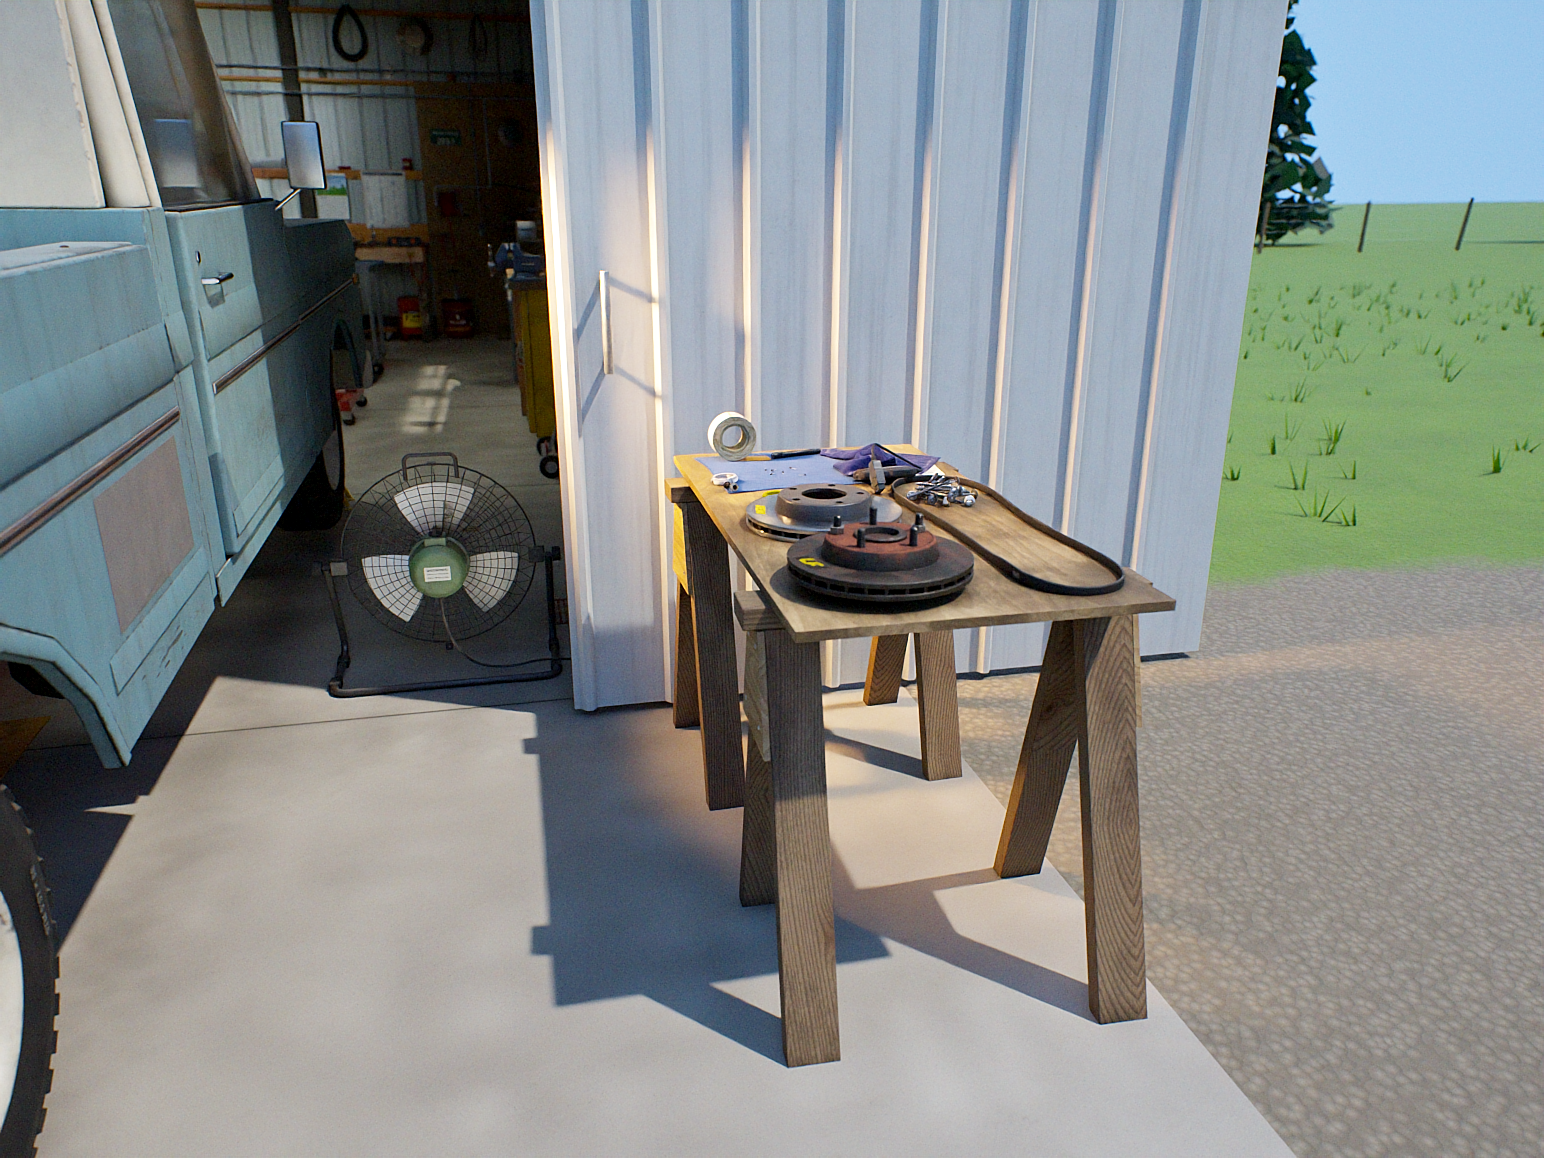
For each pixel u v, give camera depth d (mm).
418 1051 1844
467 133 11292
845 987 1990
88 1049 1856
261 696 3164
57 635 1544
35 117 2014
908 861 2369
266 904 2230
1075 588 1750
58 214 2071
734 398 2853
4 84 1989
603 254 2672
